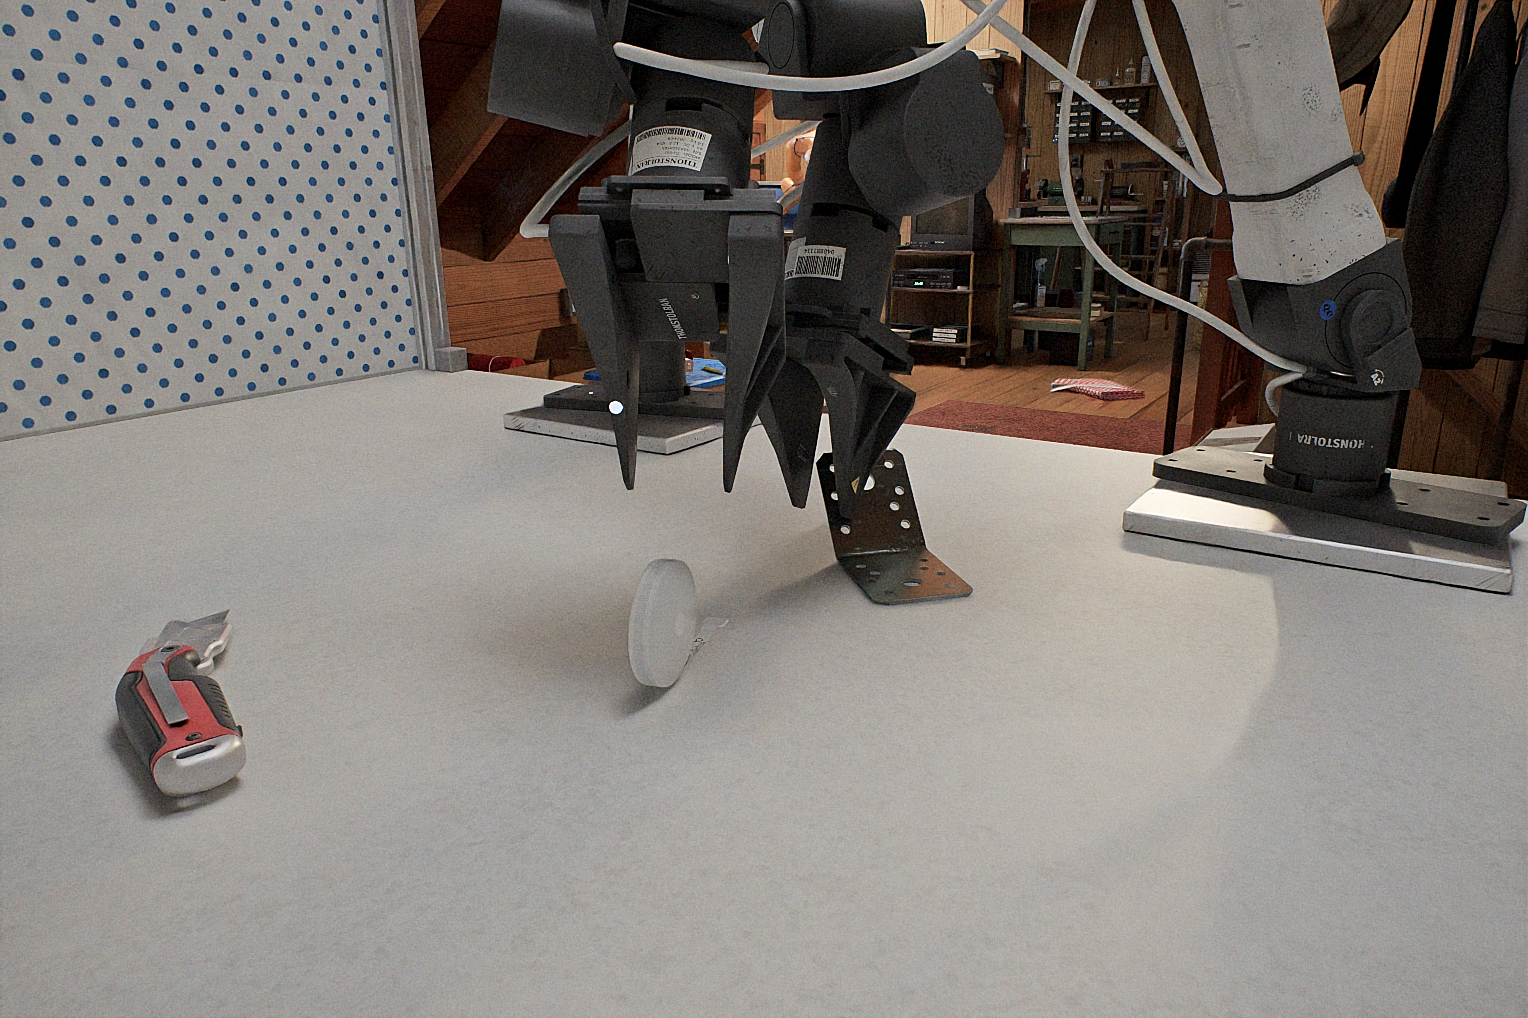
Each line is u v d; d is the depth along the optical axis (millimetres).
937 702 413
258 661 458
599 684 432
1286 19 515
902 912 293
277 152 1057
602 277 412
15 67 860
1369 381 570
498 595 531
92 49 904
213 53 989
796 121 6147
